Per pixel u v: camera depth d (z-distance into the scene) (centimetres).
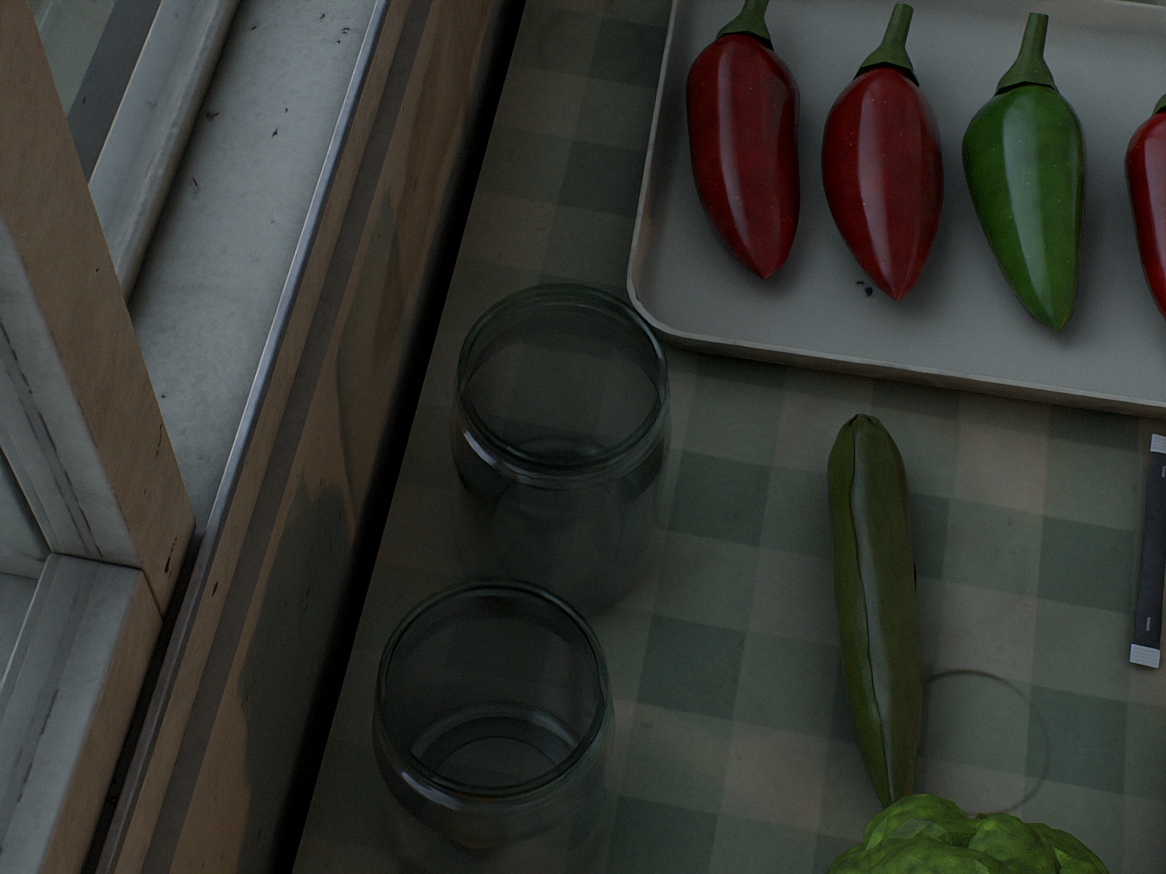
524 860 72.9
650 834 73.6
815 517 80.8
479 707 76.0
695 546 80.0
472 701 76.2
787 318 85.6
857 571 75.8
